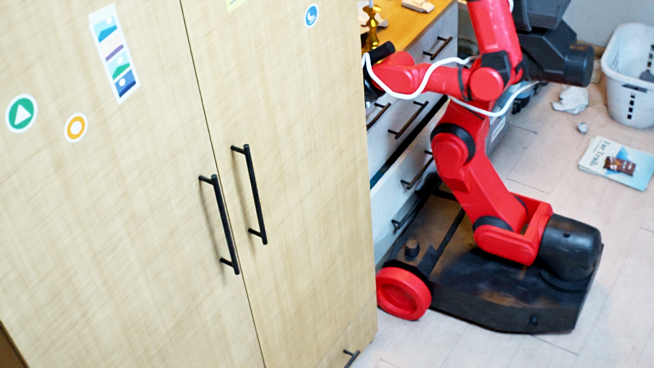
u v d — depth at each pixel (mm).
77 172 1168
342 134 1848
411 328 2556
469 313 2489
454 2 2515
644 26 3280
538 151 3136
